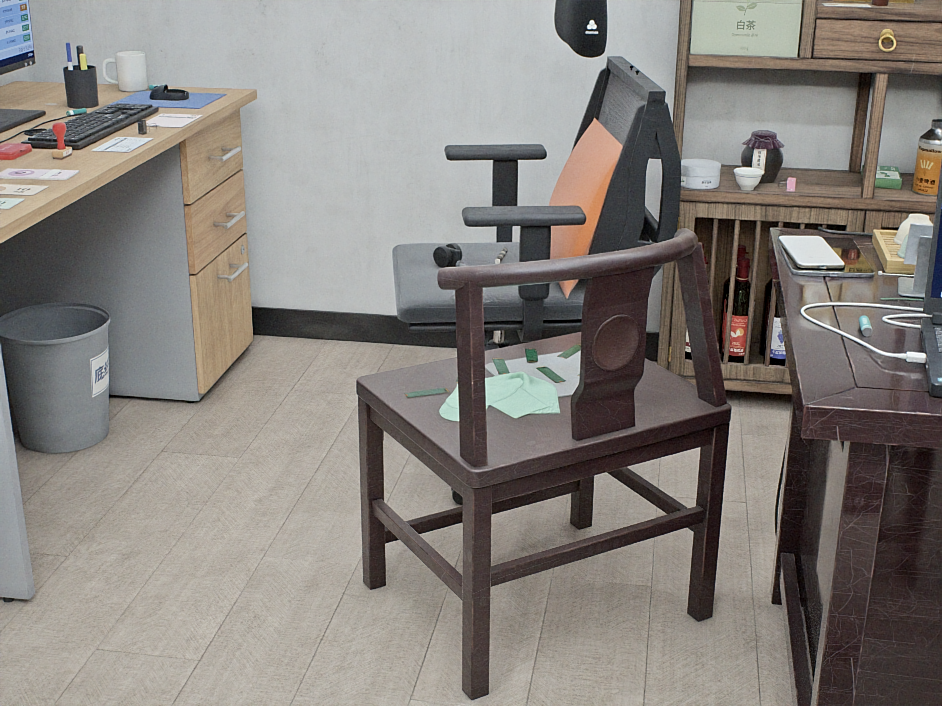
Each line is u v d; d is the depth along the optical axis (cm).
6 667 226.1
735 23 300.6
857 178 327.9
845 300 191.7
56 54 360.7
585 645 234.2
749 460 305.9
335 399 337.6
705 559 236.5
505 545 267.6
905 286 196.8
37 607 244.1
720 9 300.0
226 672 225.5
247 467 300.2
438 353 369.0
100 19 355.0
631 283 204.6
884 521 185.6
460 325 203.2
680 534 272.5
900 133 331.8
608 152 271.9
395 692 220.6
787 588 230.9
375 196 361.0
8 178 249.3
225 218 338.3
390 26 342.9
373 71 348.1
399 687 221.9
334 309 375.6
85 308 316.3
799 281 199.9
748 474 299.0
